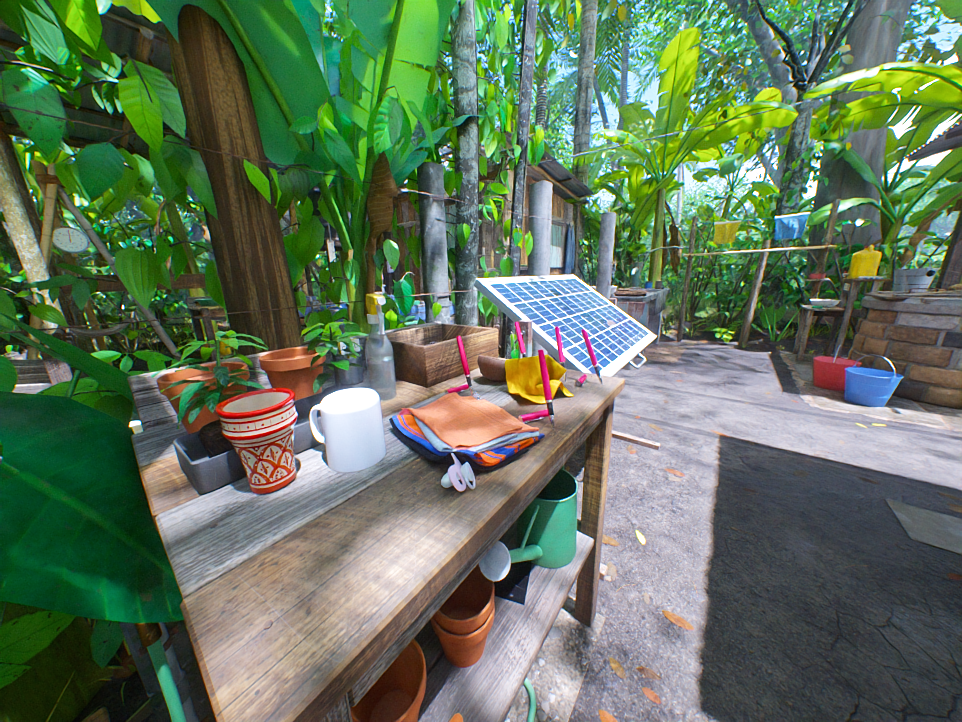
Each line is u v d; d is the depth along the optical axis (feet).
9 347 11.464
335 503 1.208
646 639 2.960
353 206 3.948
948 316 7.241
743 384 9.319
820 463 5.505
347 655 0.716
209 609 0.827
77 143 9.116
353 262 3.902
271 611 0.817
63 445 1.581
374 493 1.251
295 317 3.136
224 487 1.318
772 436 6.422
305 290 14.455
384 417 1.961
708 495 4.807
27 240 5.870
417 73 3.169
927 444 5.988
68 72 2.321
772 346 13.466
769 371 10.404
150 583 1.549
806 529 4.140
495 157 6.469
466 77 4.514
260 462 1.216
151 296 2.742
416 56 3.044
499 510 1.165
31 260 5.930
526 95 5.884
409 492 1.251
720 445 6.151
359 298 4.152
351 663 0.716
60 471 1.515
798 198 14.711
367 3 2.610
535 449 1.529
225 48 2.449
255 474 1.232
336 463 1.385
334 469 1.400
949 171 11.681
